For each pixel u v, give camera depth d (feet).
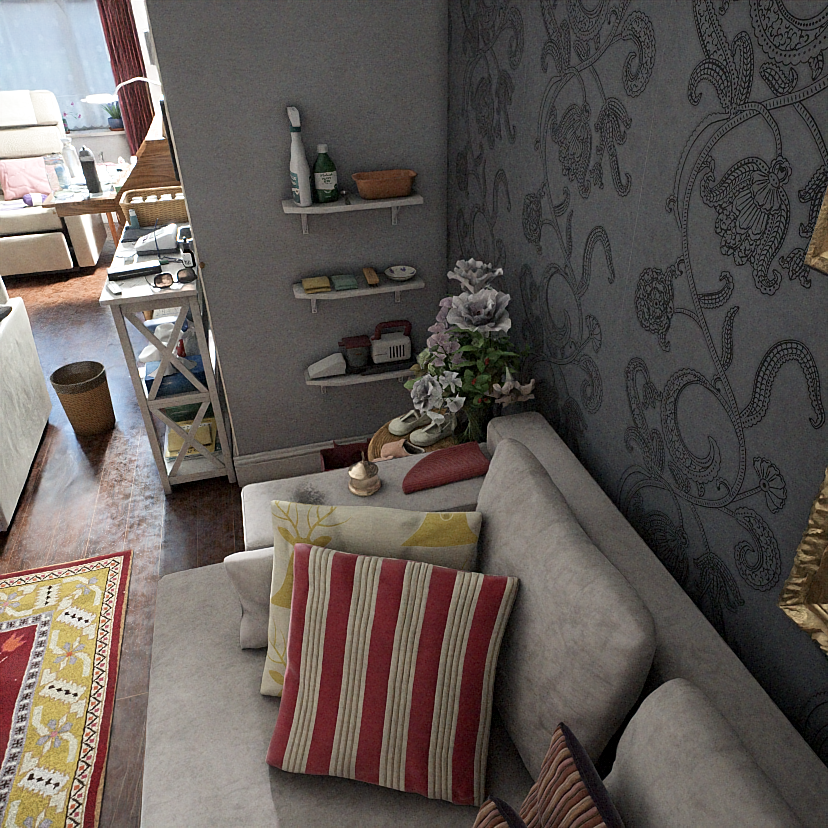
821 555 2.801
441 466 5.067
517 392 5.152
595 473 4.884
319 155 6.485
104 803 5.203
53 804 5.180
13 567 7.402
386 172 6.908
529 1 4.708
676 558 4.023
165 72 6.001
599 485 4.853
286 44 6.131
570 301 4.833
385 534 3.991
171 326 8.914
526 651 3.613
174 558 7.455
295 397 8.101
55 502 8.342
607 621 3.148
